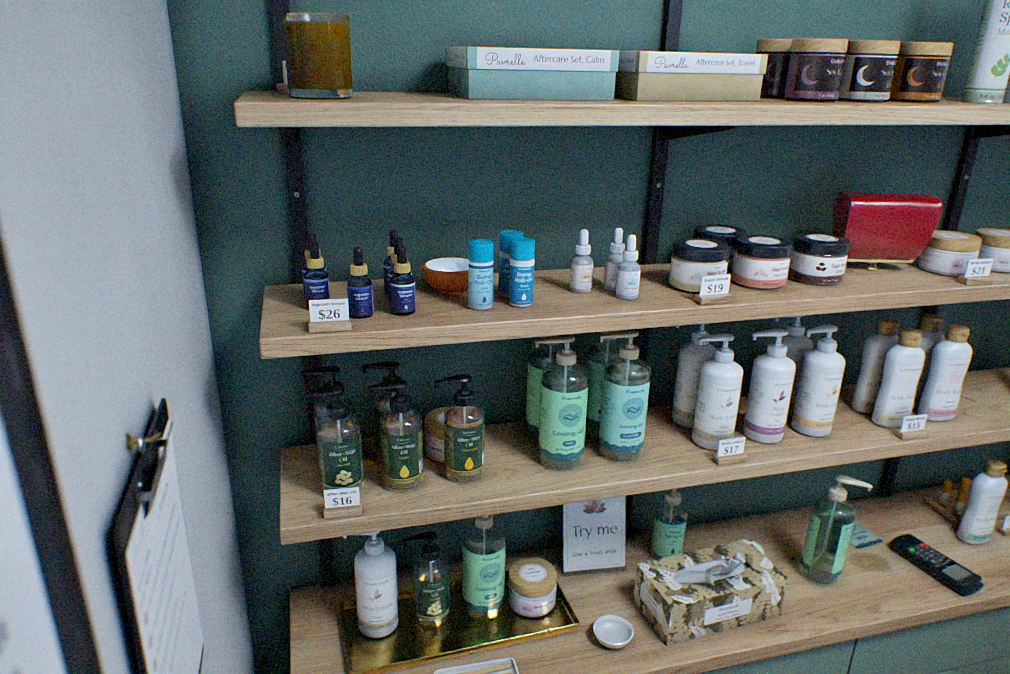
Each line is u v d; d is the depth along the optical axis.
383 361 1.170
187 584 0.754
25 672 0.348
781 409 1.277
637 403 1.190
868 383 1.401
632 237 1.094
